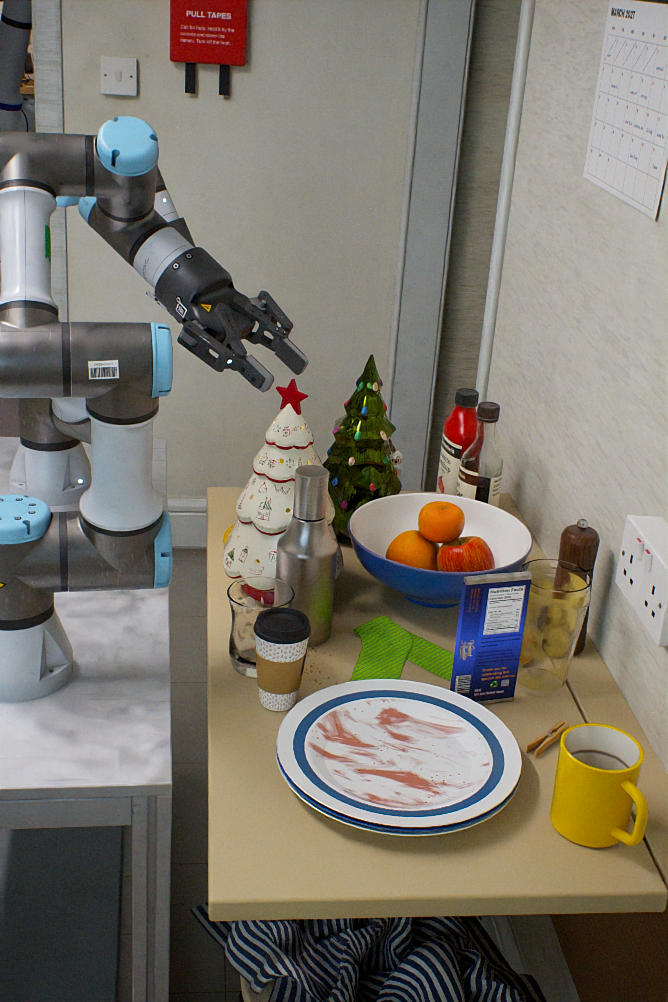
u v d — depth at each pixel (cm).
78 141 123.4
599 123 159.4
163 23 286.5
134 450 125.0
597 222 160.0
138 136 123.1
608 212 155.7
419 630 157.6
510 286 203.6
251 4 286.7
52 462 179.6
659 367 137.6
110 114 293.7
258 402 327.8
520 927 189.6
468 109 301.6
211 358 127.0
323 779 123.2
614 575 150.8
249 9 287.1
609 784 116.8
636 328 145.0
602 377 156.7
